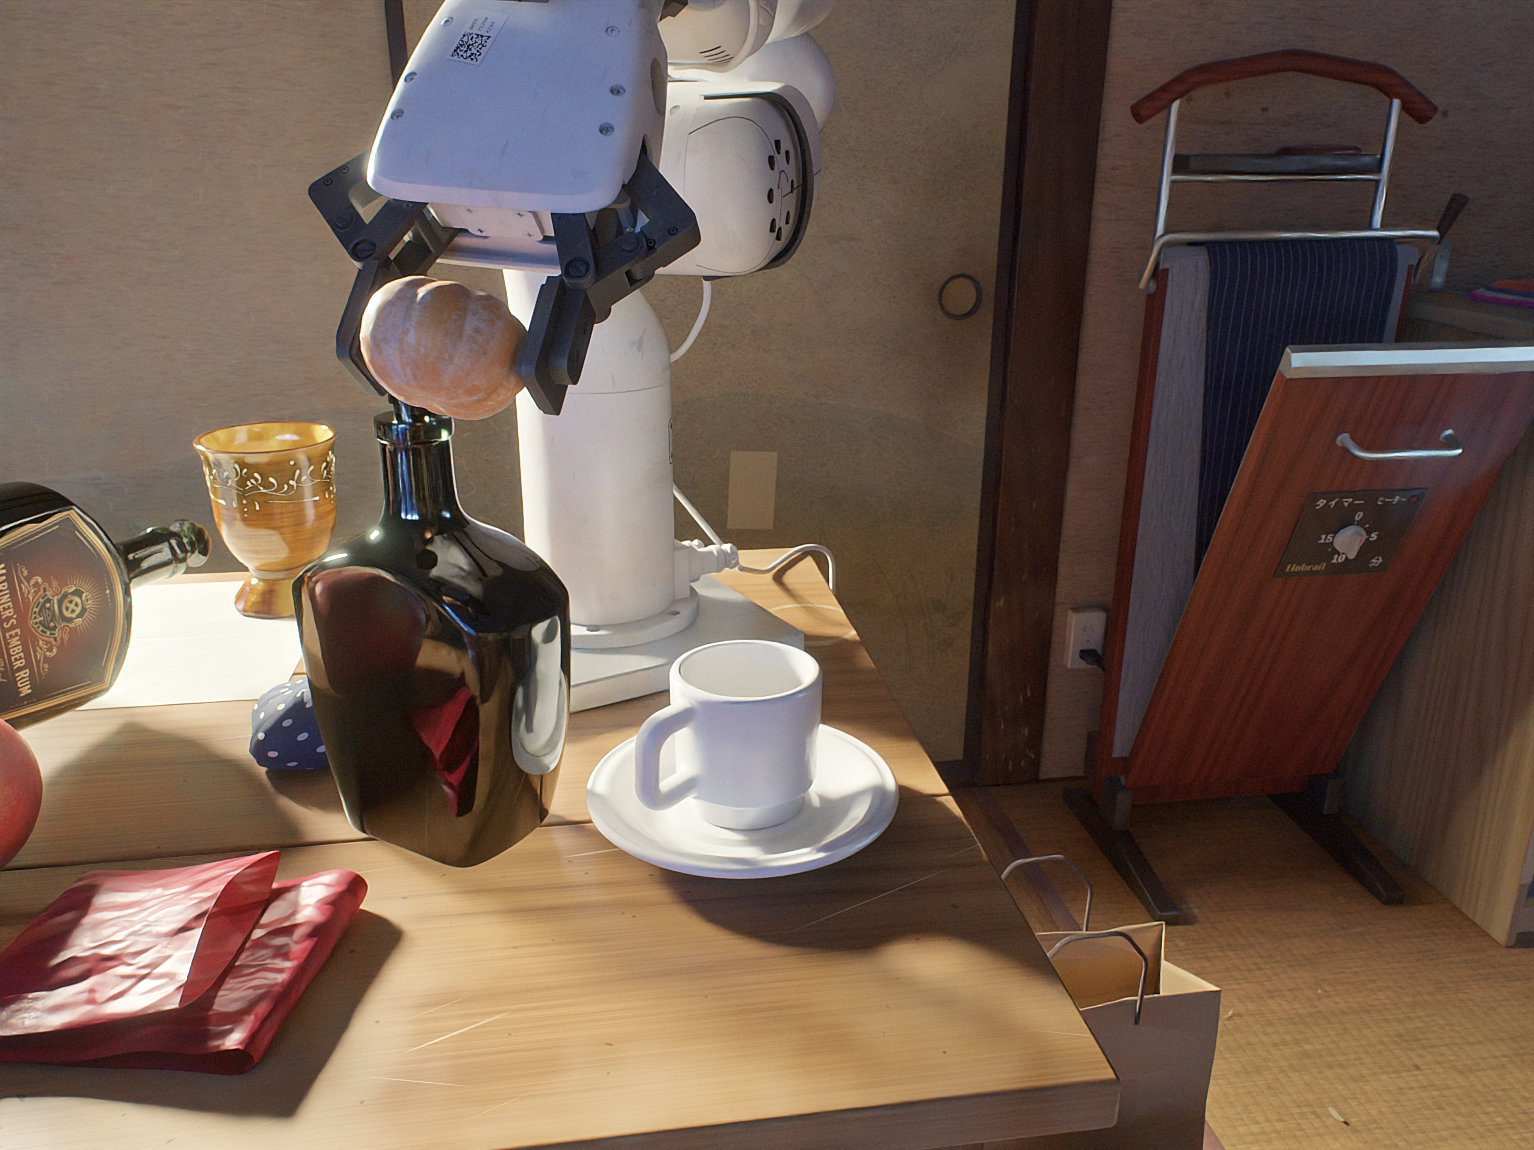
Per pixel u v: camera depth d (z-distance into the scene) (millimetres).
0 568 621
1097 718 2017
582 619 747
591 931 504
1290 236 1558
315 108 1574
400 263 468
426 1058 435
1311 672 1665
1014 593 1902
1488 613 1619
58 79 1520
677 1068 431
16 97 1520
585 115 444
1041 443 1824
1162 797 1850
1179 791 1851
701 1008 460
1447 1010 1509
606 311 450
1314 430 1382
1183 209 1751
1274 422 1366
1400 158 1777
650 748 528
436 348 402
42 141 1540
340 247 1634
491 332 408
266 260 1625
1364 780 1892
